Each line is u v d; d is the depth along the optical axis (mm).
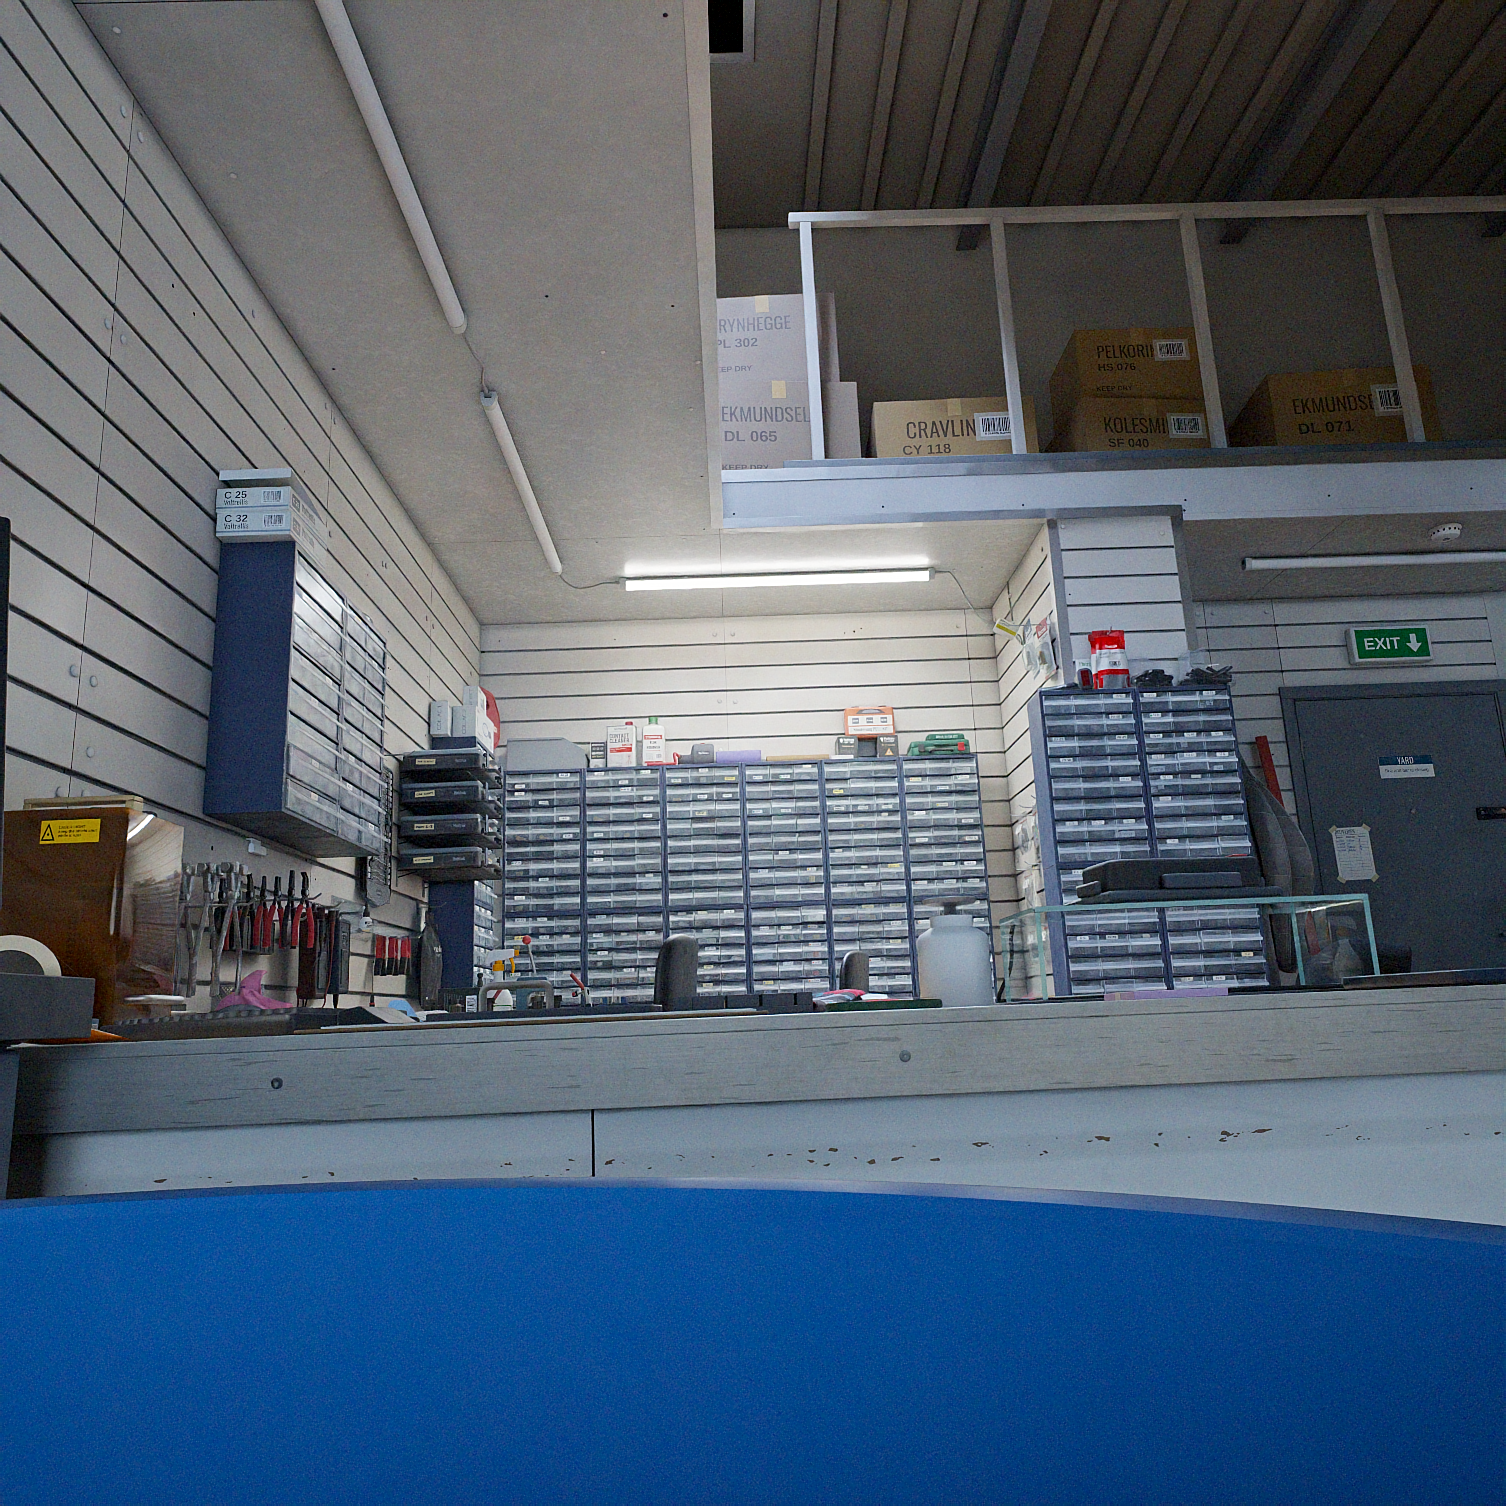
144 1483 265
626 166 2213
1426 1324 175
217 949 1958
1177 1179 770
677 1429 250
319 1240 278
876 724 4548
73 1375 269
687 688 4650
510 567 4115
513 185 2250
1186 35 4221
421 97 2029
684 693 4646
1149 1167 772
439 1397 266
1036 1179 769
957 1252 230
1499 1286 168
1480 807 4579
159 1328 273
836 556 4140
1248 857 1060
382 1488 263
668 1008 1720
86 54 1852
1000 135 4456
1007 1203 227
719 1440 246
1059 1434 212
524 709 4619
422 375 2888
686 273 2537
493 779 3658
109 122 1917
